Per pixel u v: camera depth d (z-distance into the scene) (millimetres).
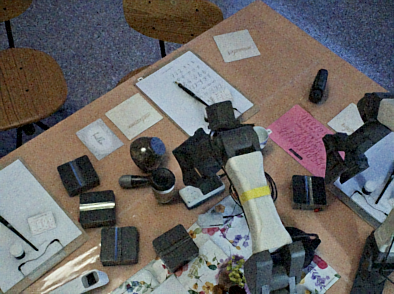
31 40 2668
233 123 965
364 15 2887
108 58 2617
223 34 1672
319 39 2760
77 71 2557
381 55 2710
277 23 1715
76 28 2732
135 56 2632
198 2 1748
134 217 1284
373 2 2954
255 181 872
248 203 860
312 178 1330
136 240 1212
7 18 1832
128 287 1180
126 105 1485
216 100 1494
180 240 1218
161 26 1865
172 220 1284
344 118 1491
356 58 2689
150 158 1303
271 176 1370
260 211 850
